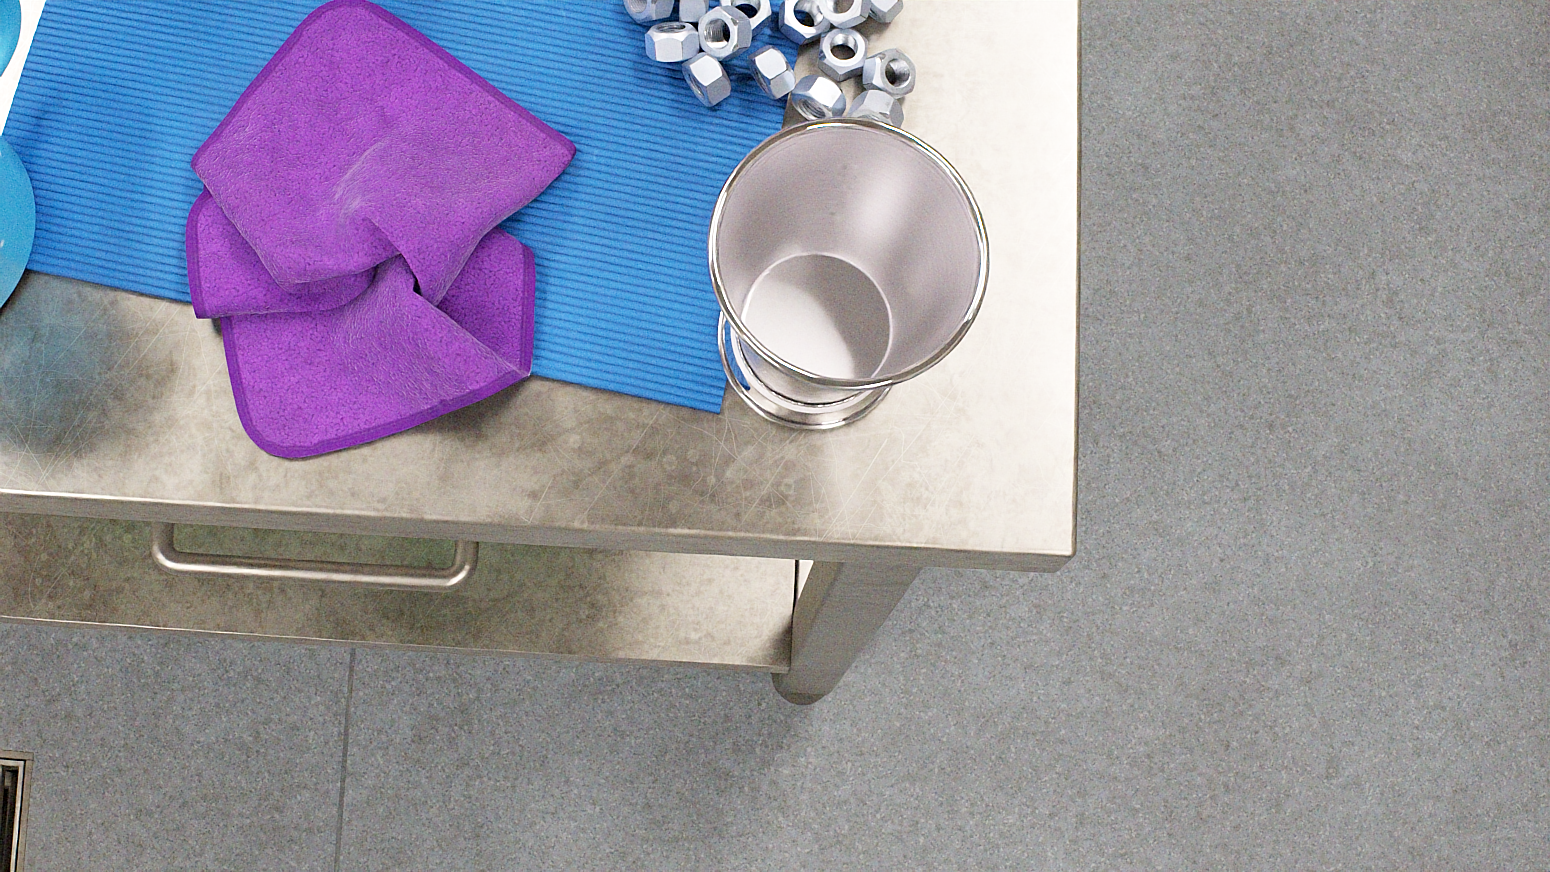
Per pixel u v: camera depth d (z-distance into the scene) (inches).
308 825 62.08
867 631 47.21
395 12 30.71
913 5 31.15
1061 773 63.27
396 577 33.12
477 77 30.43
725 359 29.63
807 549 29.85
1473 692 64.25
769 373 27.60
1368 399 66.18
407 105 30.27
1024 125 30.80
